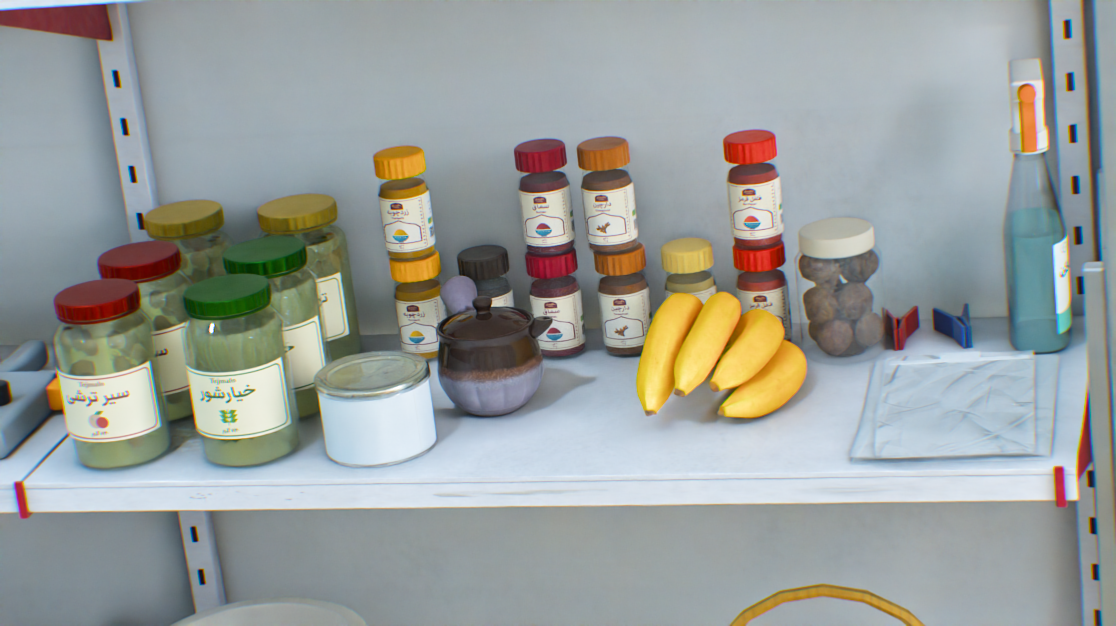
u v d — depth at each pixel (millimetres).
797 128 2674
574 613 2914
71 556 3026
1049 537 2766
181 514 2953
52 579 3042
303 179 2806
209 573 2971
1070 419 2416
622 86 2697
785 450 2421
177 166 2832
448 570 2929
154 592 3019
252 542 2969
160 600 3021
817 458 2397
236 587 2994
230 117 2800
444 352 2553
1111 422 2329
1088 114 2588
